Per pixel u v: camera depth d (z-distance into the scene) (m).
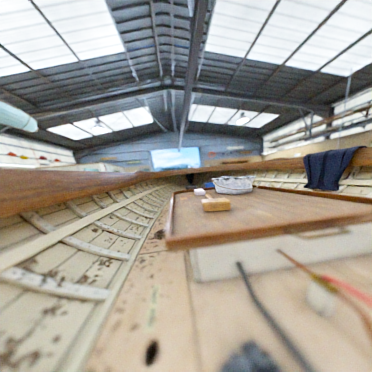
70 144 7.083
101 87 3.707
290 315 0.224
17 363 0.185
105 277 0.358
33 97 3.602
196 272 0.295
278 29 2.637
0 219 0.319
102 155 8.348
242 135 9.028
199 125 7.682
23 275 0.269
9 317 0.221
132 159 8.486
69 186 0.394
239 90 4.498
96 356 0.195
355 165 0.713
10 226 0.328
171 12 2.376
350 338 0.188
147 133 8.231
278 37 2.798
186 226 0.330
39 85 3.284
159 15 2.492
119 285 0.323
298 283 0.283
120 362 0.186
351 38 2.734
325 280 0.205
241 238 0.247
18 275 0.265
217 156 9.248
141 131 7.692
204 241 0.241
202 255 0.284
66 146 7.172
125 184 0.794
